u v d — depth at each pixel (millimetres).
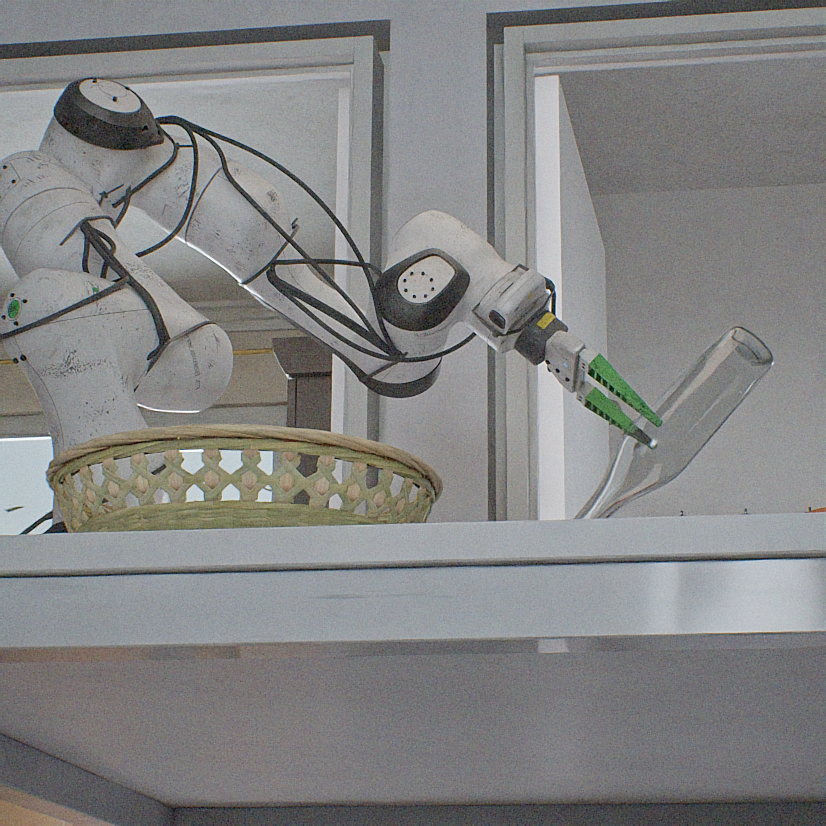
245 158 4989
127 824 2359
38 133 4859
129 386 1924
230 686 1685
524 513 2892
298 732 1934
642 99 4662
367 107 3126
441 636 1238
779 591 1217
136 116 2184
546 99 3206
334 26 3191
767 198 5119
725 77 4553
